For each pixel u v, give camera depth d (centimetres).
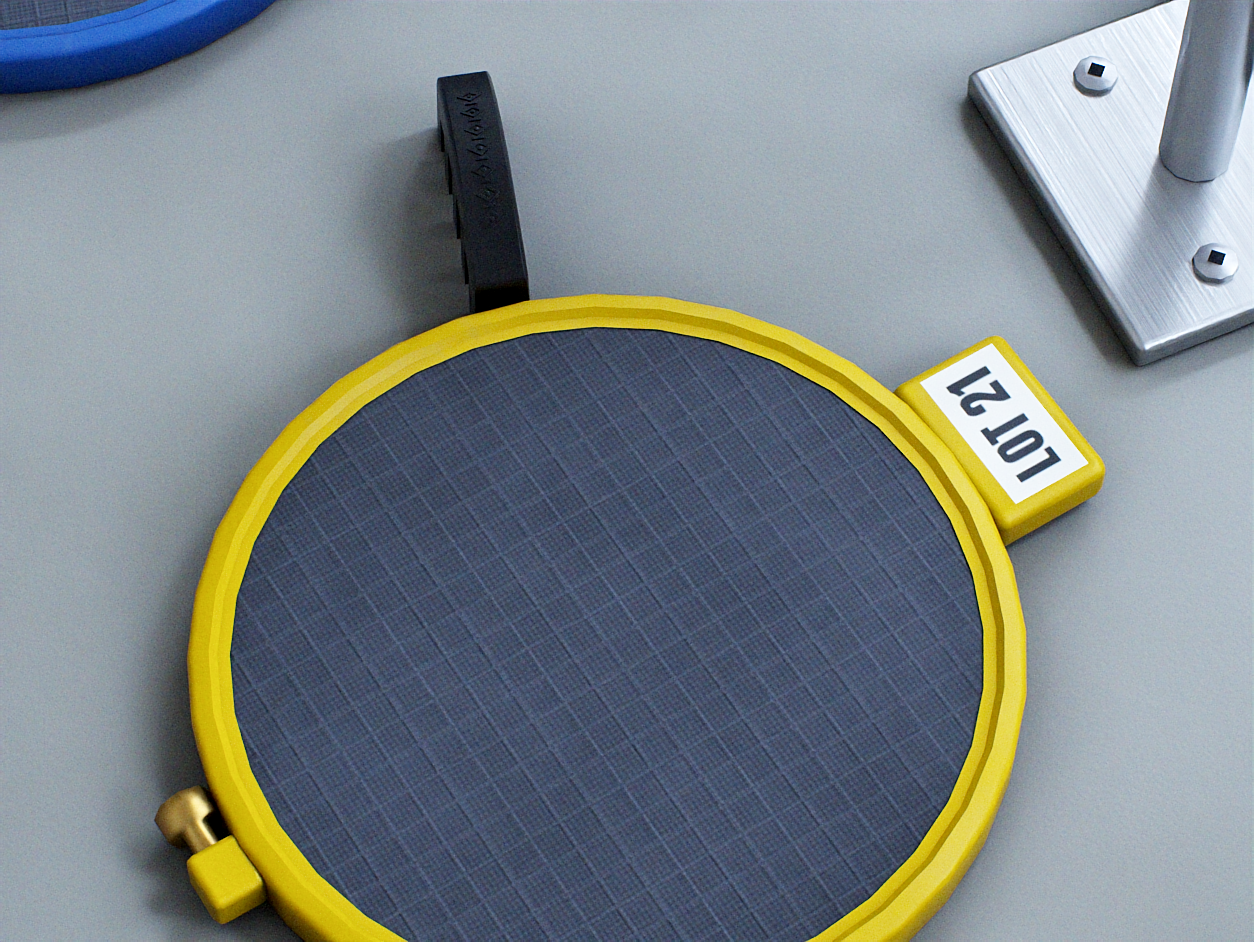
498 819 71.0
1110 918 71.4
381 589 73.6
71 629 74.5
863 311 78.6
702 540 74.2
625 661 72.8
